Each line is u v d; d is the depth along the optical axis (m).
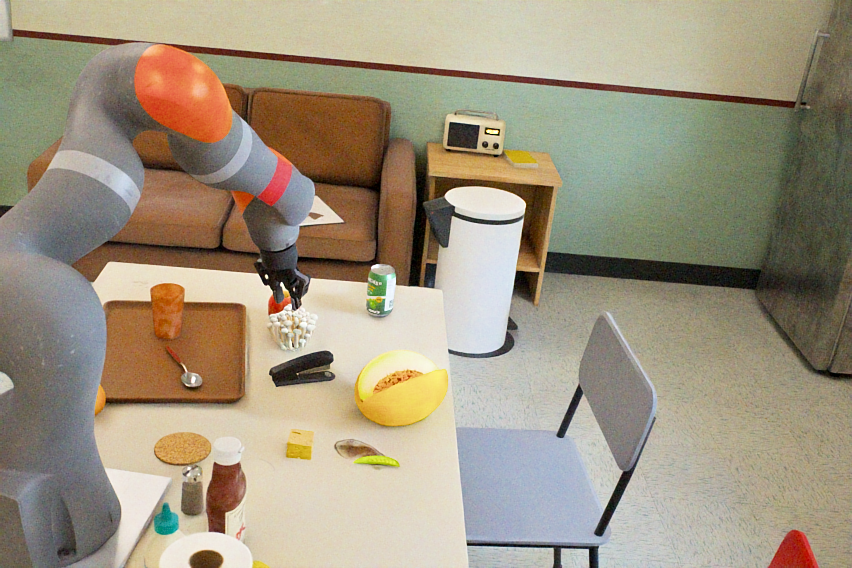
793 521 2.947
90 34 4.114
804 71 3.980
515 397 3.475
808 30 4.114
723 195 4.425
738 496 3.041
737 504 3.001
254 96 4.007
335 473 1.706
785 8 4.076
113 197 1.393
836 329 3.728
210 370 1.984
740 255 4.550
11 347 1.271
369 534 1.563
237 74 4.187
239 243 3.601
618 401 2.092
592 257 4.546
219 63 4.167
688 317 4.250
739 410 3.539
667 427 3.383
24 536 1.337
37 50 4.142
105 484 1.483
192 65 1.470
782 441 3.369
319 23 4.097
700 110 4.258
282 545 1.520
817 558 2.794
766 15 4.088
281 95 3.999
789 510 2.998
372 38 4.124
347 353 2.114
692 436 3.344
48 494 1.380
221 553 1.154
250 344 2.110
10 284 1.273
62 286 1.297
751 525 2.909
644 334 4.051
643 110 4.258
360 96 4.022
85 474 1.425
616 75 4.193
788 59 4.166
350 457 1.755
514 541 2.043
